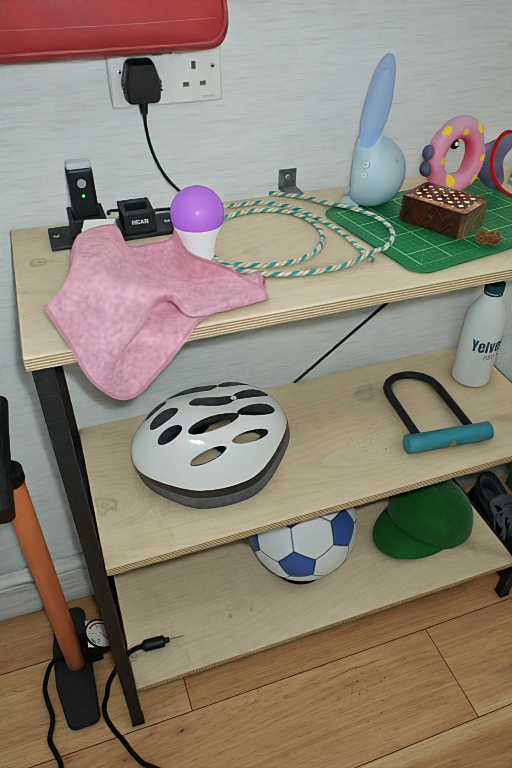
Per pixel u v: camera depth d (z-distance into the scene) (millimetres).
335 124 944
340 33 866
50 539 1276
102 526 933
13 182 838
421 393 1183
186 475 922
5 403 959
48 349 635
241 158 927
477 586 1428
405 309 1225
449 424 1116
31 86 777
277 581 1275
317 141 951
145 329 657
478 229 858
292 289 733
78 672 1249
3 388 1025
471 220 827
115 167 872
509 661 1289
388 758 1144
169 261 752
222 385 1012
